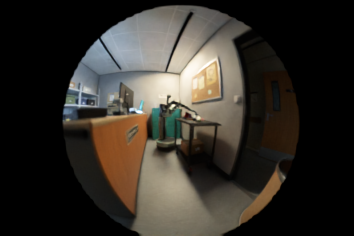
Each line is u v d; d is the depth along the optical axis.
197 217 0.405
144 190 0.707
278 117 0.870
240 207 0.388
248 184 0.665
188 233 0.235
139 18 0.426
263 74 1.007
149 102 2.711
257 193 0.456
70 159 0.135
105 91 2.041
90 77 1.311
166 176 1.022
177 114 2.640
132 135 0.871
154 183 0.855
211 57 1.110
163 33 0.919
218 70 1.009
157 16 0.481
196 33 0.918
